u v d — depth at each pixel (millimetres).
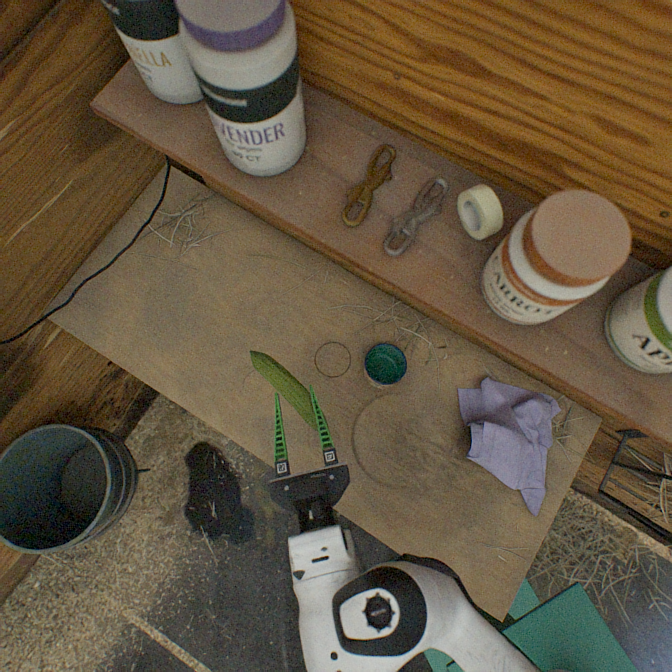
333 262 1065
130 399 1652
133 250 1073
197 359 1010
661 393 480
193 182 1115
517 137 466
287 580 1686
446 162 547
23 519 1167
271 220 1065
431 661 1610
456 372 1001
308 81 572
